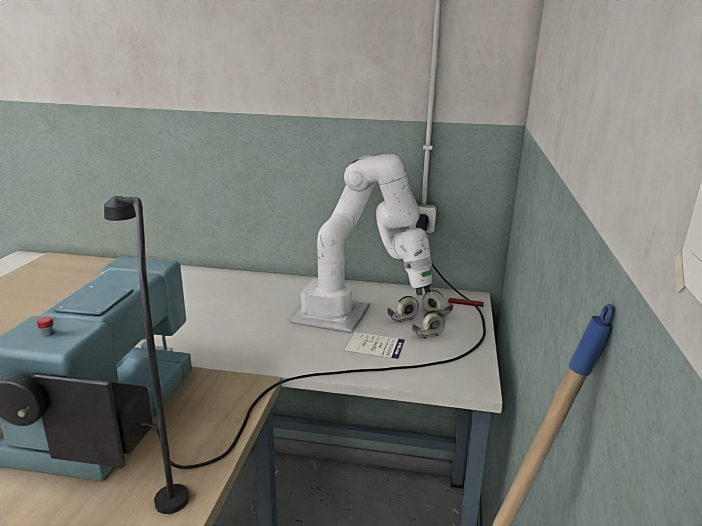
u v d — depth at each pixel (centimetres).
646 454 55.0
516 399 138.1
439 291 188.3
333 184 183.4
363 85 169.8
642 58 66.5
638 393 58.2
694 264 47.8
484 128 168.6
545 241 117.2
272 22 167.5
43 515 100.3
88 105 187.7
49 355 98.5
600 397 70.9
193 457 113.8
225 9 168.4
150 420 111.2
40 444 106.4
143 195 197.0
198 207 195.1
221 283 190.9
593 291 77.9
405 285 192.2
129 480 107.9
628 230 65.6
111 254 208.6
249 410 126.9
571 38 109.6
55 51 182.5
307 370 143.2
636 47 69.1
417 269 153.7
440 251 185.9
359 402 215.1
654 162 59.4
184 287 187.4
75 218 205.3
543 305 113.3
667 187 55.3
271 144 181.9
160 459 113.2
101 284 125.1
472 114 167.6
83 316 111.4
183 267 203.0
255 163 185.3
